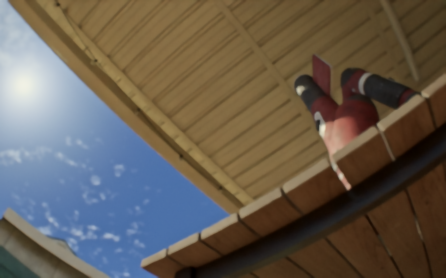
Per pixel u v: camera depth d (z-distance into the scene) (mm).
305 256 458
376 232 467
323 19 2026
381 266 504
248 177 2792
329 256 463
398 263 507
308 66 2226
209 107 2425
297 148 2634
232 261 422
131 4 1955
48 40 1797
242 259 411
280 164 2756
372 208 334
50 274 3250
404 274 543
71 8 1922
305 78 890
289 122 2500
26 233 3129
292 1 1957
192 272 452
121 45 2116
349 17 2015
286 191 374
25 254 3099
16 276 2653
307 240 362
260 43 2154
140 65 2181
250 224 405
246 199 2947
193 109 2397
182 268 470
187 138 2523
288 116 2458
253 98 2394
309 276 499
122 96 2133
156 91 2301
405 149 340
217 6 1958
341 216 347
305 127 2554
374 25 2030
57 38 1796
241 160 2683
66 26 1972
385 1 1859
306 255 456
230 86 2302
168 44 2108
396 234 443
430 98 299
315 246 443
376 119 557
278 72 2234
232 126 2492
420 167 305
